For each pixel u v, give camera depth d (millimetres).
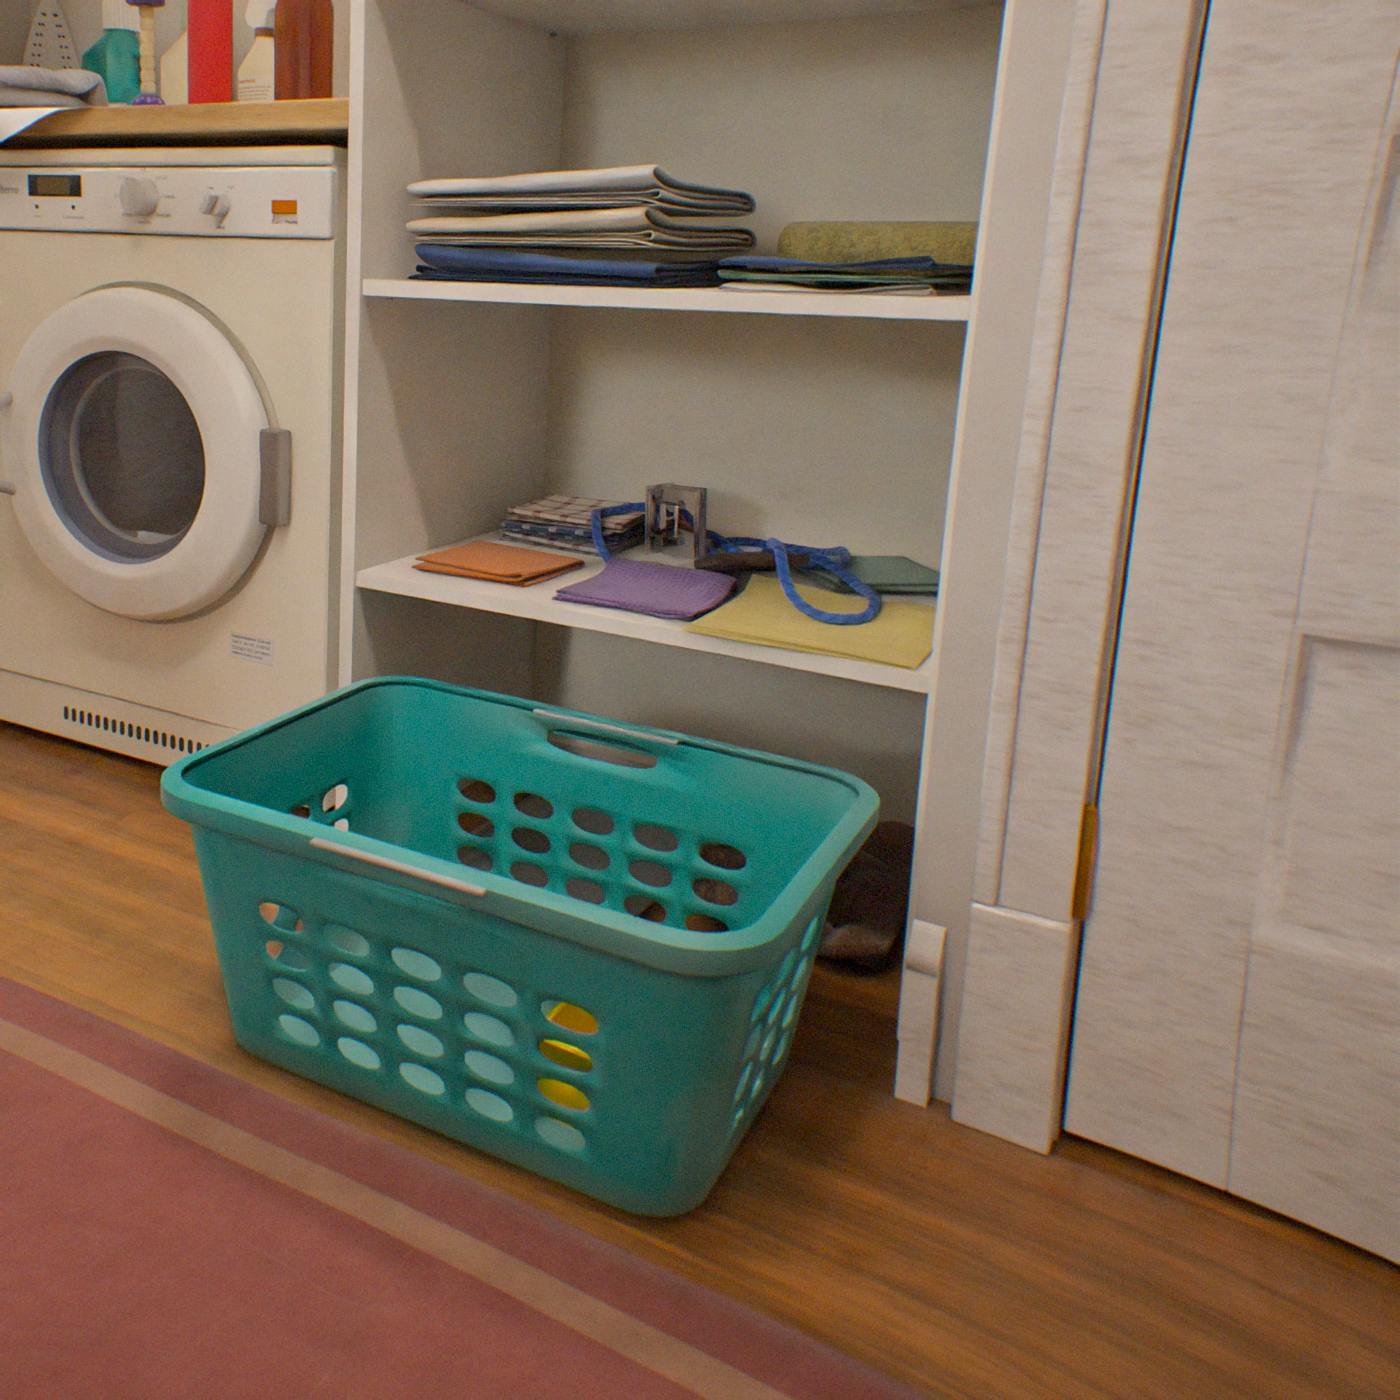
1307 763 989
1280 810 996
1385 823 971
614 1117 973
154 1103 1103
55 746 1891
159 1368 857
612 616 1339
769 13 1553
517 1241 963
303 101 1490
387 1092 1089
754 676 1736
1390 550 937
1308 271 938
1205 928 1029
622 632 1332
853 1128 1113
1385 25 902
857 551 1643
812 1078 1177
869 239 1480
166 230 1634
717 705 1768
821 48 1585
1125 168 971
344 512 1490
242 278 1590
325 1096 1129
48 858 1547
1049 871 1066
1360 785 975
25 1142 1058
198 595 1650
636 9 1546
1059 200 988
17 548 1866
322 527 1579
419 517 1597
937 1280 957
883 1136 1105
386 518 1537
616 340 1771
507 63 1634
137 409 2066
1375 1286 1002
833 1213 1015
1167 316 984
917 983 1132
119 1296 911
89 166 1698
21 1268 934
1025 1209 1031
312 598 1602
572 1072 982
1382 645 949
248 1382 848
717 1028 929
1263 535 972
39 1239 959
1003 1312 935
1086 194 986
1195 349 978
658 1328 894
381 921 1039
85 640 1820
